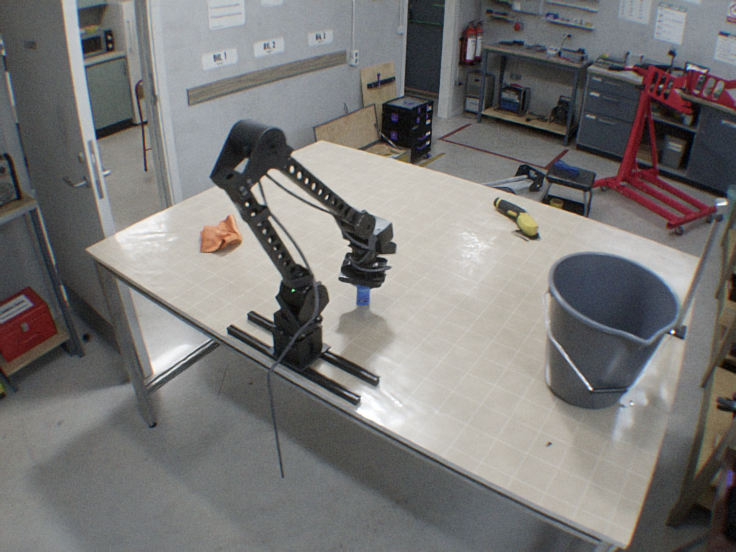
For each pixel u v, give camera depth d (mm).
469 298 1495
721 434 1930
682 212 3917
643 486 951
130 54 5189
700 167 4456
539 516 964
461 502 1919
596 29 5024
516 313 1440
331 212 1205
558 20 5137
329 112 4209
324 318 1409
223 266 1609
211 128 3294
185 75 2969
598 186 4255
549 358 1148
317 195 1087
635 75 4711
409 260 1657
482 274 1599
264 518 1845
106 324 2468
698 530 1713
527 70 5743
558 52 5100
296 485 1978
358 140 4143
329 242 1739
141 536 1732
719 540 1083
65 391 2316
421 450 1069
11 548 1596
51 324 2410
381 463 2078
